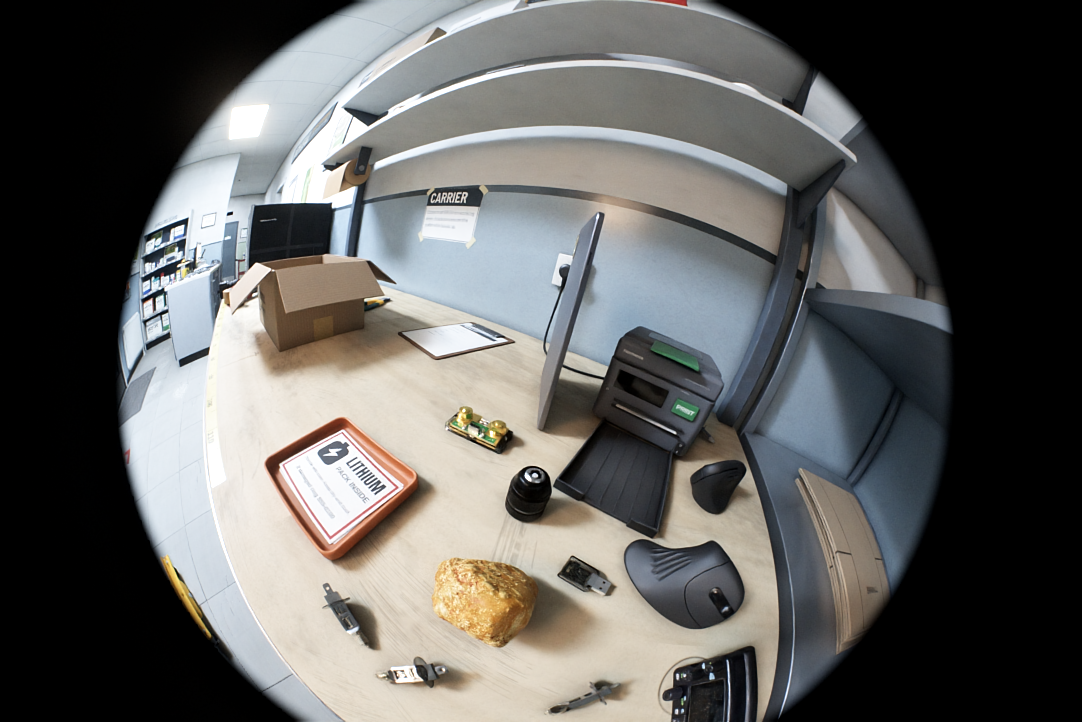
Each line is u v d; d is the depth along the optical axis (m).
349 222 0.928
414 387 0.361
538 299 0.685
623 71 0.180
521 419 0.358
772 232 0.353
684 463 0.339
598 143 0.463
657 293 0.542
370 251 0.974
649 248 0.516
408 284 0.904
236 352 0.271
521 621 0.098
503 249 0.683
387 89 0.439
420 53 0.262
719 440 0.424
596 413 0.396
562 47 0.276
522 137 0.533
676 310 0.533
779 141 0.153
